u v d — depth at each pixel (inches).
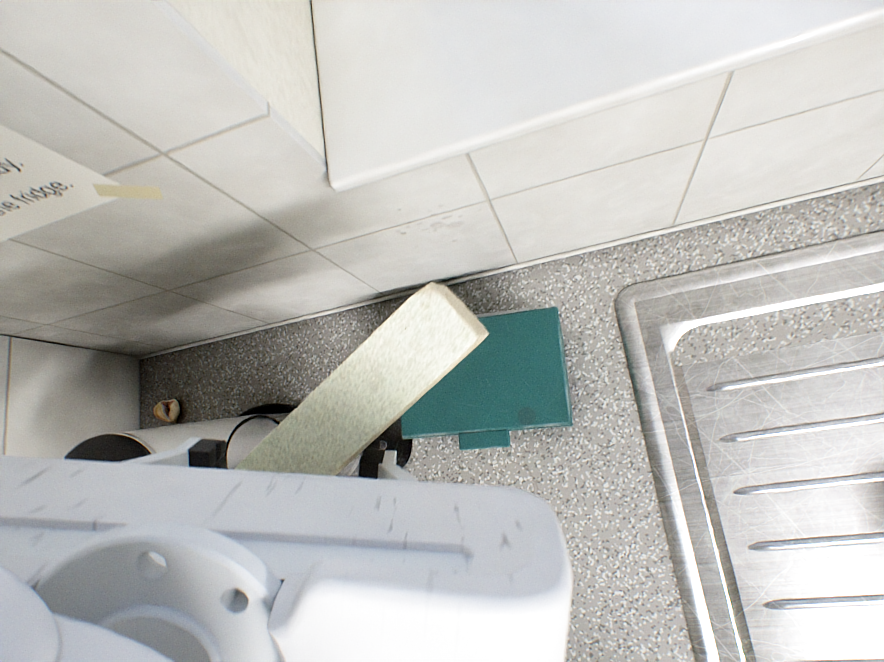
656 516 17.27
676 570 16.74
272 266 17.02
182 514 5.47
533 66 10.68
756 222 17.95
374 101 11.77
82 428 21.85
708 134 12.87
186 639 4.17
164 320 20.78
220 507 5.66
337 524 5.49
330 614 3.90
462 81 11.15
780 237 17.63
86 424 22.05
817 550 15.89
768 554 16.26
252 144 10.68
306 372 22.44
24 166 10.25
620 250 19.21
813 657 15.46
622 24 10.24
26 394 19.94
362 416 7.25
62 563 4.16
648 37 10.03
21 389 19.80
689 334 17.97
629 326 18.48
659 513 17.26
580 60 10.38
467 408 16.52
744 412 17.16
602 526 17.73
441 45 11.48
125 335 21.95
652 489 17.46
